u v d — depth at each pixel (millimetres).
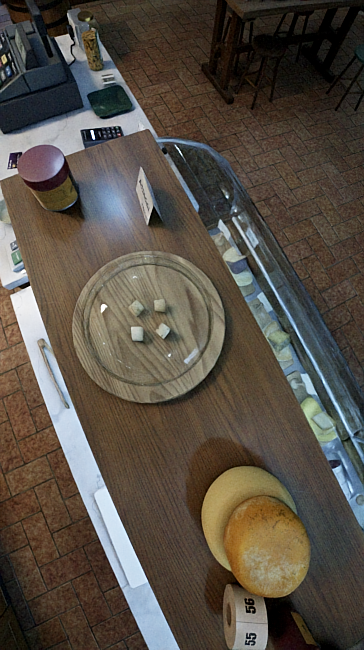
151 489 343
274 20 2687
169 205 450
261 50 1835
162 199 452
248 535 244
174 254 428
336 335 1789
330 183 2115
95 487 692
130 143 478
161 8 2595
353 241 1989
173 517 336
